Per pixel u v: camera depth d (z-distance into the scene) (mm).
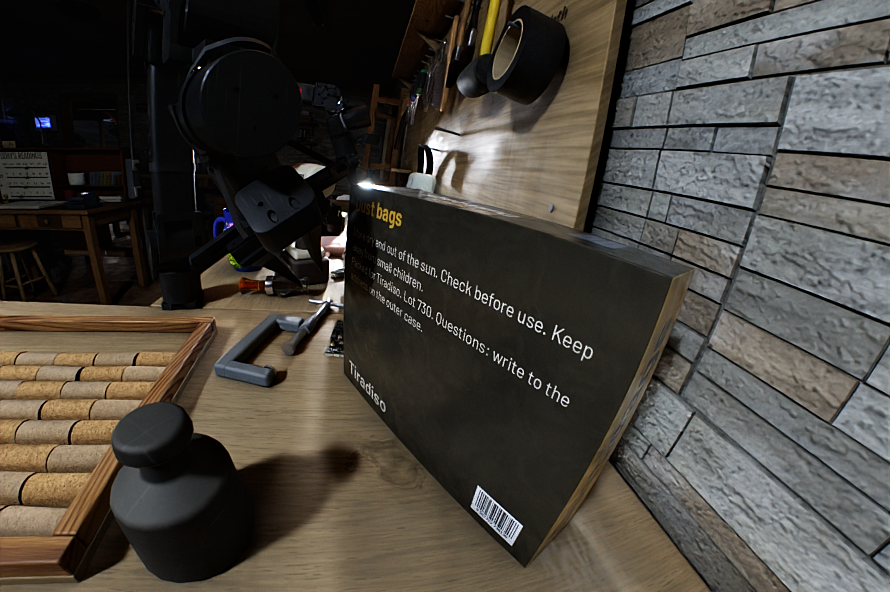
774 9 137
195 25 141
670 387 235
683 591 156
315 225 209
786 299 153
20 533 103
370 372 288
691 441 209
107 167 1800
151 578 120
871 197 107
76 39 1889
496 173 511
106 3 1435
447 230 183
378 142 798
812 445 131
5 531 100
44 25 1552
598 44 261
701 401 207
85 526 117
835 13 106
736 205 182
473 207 193
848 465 112
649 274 105
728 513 169
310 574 149
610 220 315
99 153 1741
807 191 139
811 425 133
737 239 184
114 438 105
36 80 2775
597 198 330
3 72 2374
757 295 171
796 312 147
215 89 129
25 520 106
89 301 1801
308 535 171
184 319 331
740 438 173
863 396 110
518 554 175
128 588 112
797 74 134
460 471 208
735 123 176
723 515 172
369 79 3677
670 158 234
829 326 129
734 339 186
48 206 1442
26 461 135
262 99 151
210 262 240
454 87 782
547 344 144
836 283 125
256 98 148
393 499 211
